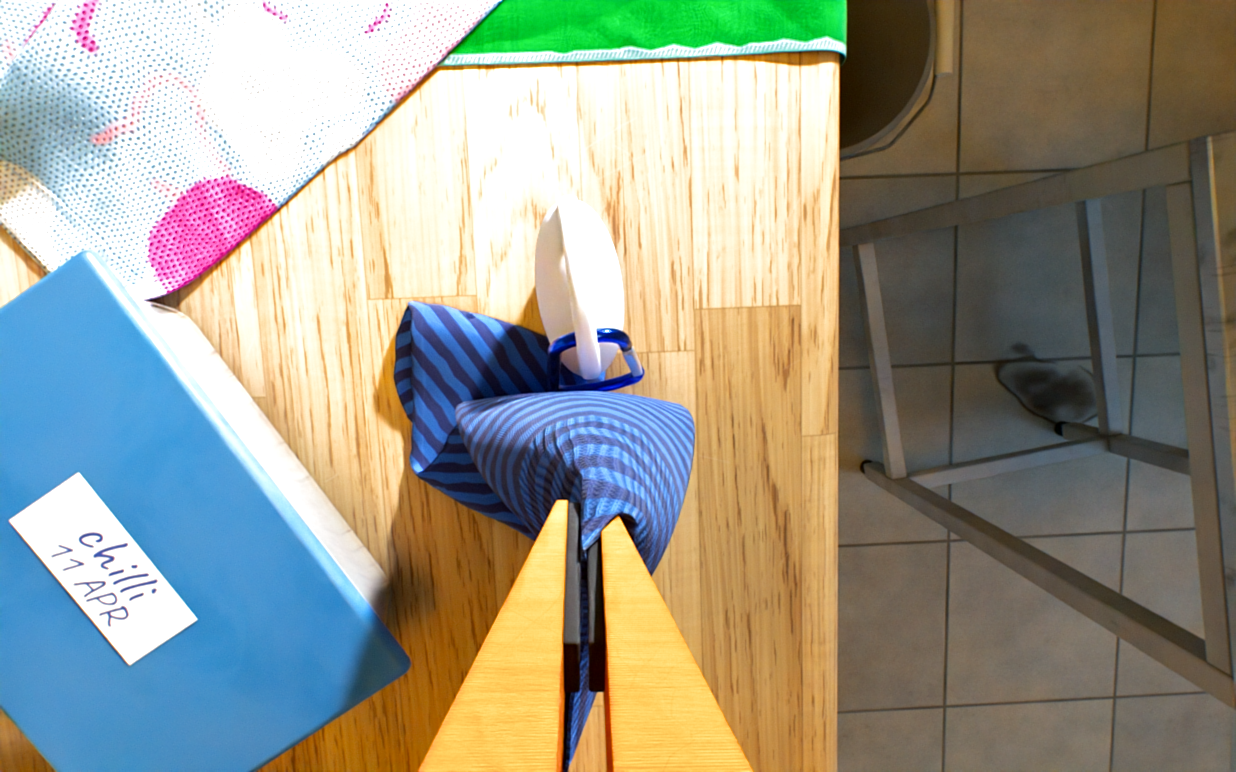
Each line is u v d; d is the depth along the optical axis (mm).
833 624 312
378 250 282
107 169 273
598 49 274
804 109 280
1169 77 1169
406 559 299
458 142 278
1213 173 464
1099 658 1301
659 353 291
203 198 276
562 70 276
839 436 1232
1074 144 1179
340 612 244
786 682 312
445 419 287
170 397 233
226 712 248
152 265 278
